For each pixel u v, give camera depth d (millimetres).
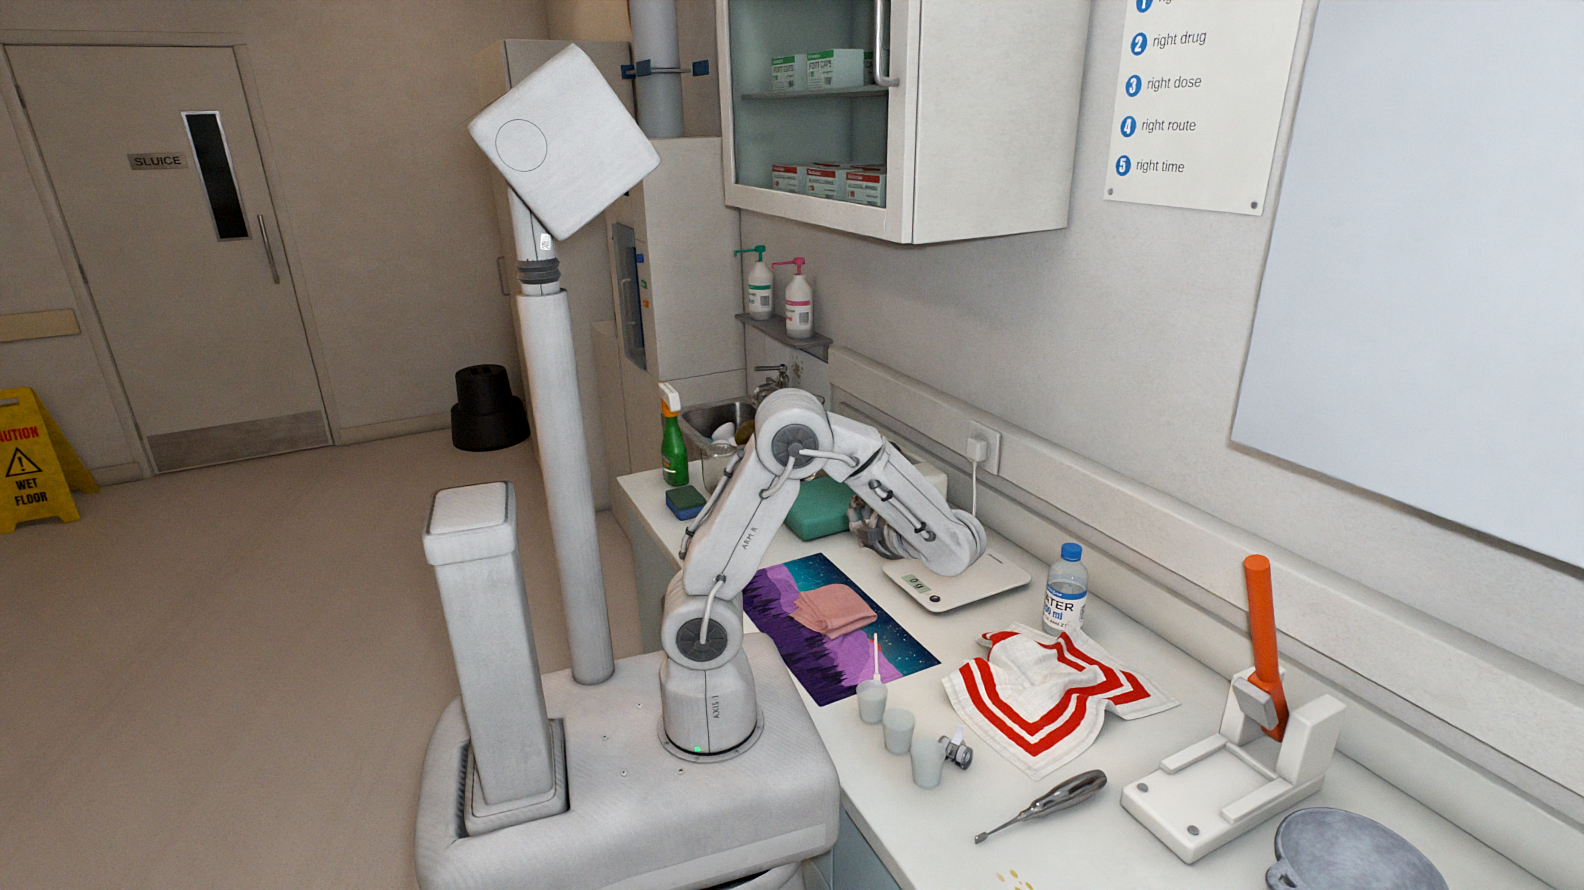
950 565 837
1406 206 646
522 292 825
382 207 4244
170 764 2302
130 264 3868
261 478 4145
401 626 2905
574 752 889
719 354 2617
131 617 2996
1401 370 672
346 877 1945
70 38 3508
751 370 2647
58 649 2822
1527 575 846
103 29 3544
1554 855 854
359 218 4214
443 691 2570
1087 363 1337
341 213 4170
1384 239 665
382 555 3383
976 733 1093
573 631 967
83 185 3698
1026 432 1483
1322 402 735
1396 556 959
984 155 1189
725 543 809
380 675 2651
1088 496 1323
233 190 3947
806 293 2077
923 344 1747
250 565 3330
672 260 2443
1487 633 889
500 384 4415
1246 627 1160
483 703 770
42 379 3851
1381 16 637
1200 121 1075
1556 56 550
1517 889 861
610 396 3242
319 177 4077
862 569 1490
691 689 854
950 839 936
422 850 798
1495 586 873
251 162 3946
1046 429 1453
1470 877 876
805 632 1312
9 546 3527
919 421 1727
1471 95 595
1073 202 1299
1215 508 1169
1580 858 834
